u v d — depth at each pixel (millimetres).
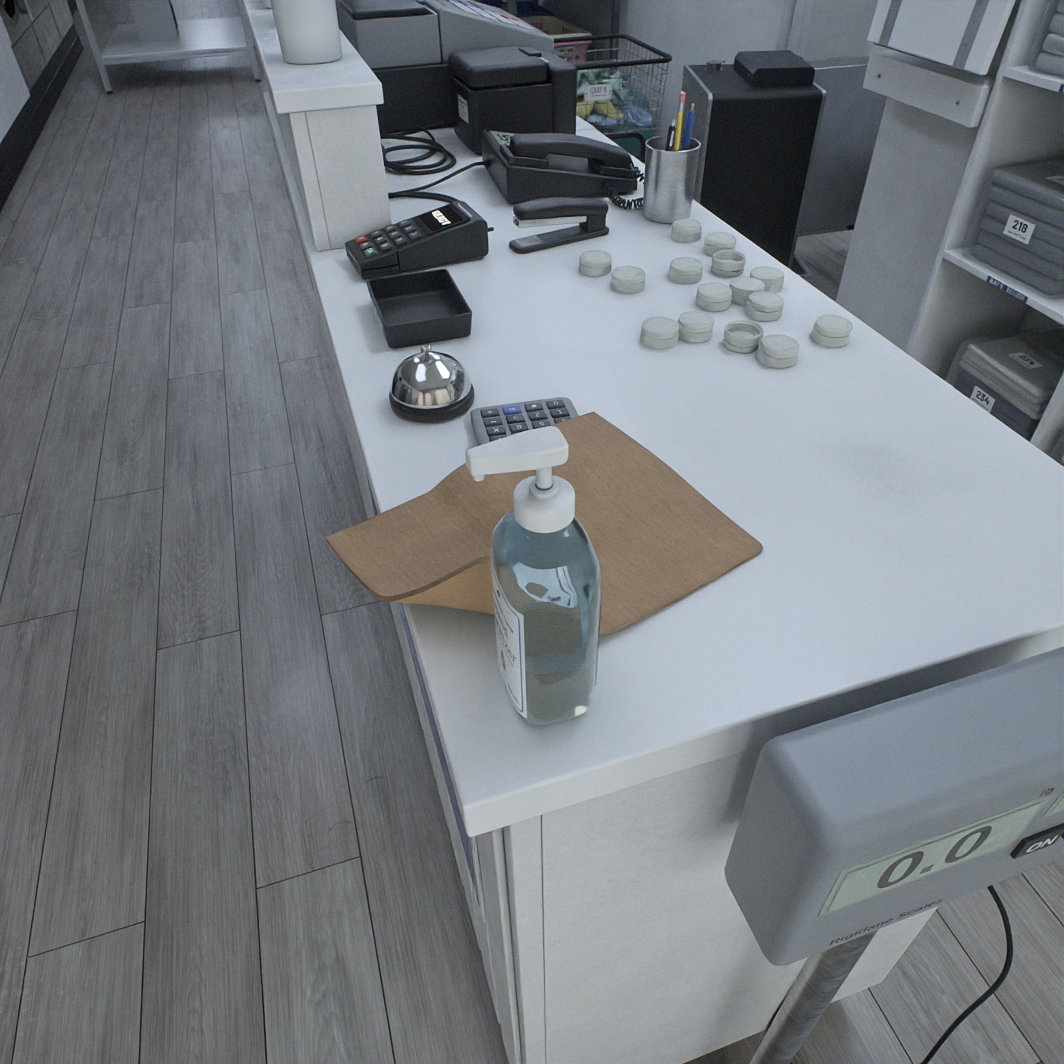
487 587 521
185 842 1412
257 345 2787
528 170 1176
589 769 483
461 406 768
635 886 631
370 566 607
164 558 1969
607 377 827
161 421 2431
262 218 3712
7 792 1490
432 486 692
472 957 1262
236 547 1996
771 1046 845
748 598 587
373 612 1824
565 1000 750
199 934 1293
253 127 4873
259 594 1872
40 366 2694
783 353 825
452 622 573
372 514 1489
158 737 1578
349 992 1226
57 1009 1213
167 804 1468
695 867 645
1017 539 632
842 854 420
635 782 510
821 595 588
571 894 601
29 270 3295
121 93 5563
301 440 2346
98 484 2198
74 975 1249
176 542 2013
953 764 448
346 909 1321
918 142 2144
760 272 972
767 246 2814
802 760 451
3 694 1661
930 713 473
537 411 755
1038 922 1292
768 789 464
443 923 1302
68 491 2176
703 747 510
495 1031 1184
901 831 428
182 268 3292
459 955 1264
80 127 4920
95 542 2017
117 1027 1194
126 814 1454
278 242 3490
